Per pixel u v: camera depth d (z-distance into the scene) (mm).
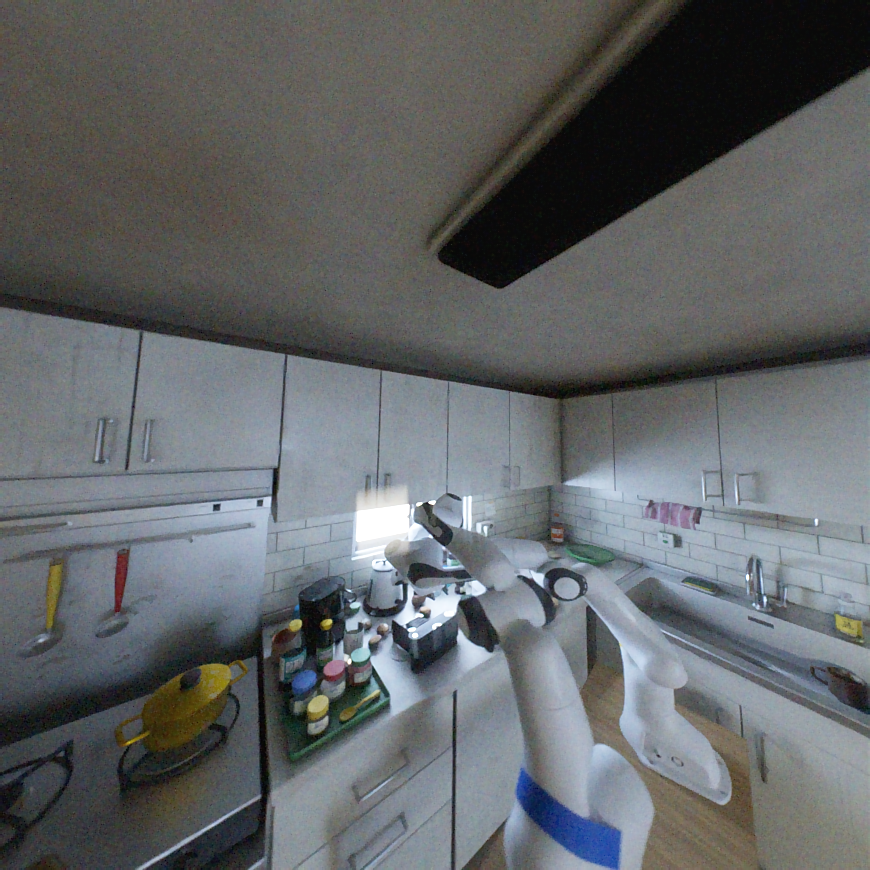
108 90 302
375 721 681
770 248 535
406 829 678
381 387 1017
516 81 291
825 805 741
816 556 1099
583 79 276
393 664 855
